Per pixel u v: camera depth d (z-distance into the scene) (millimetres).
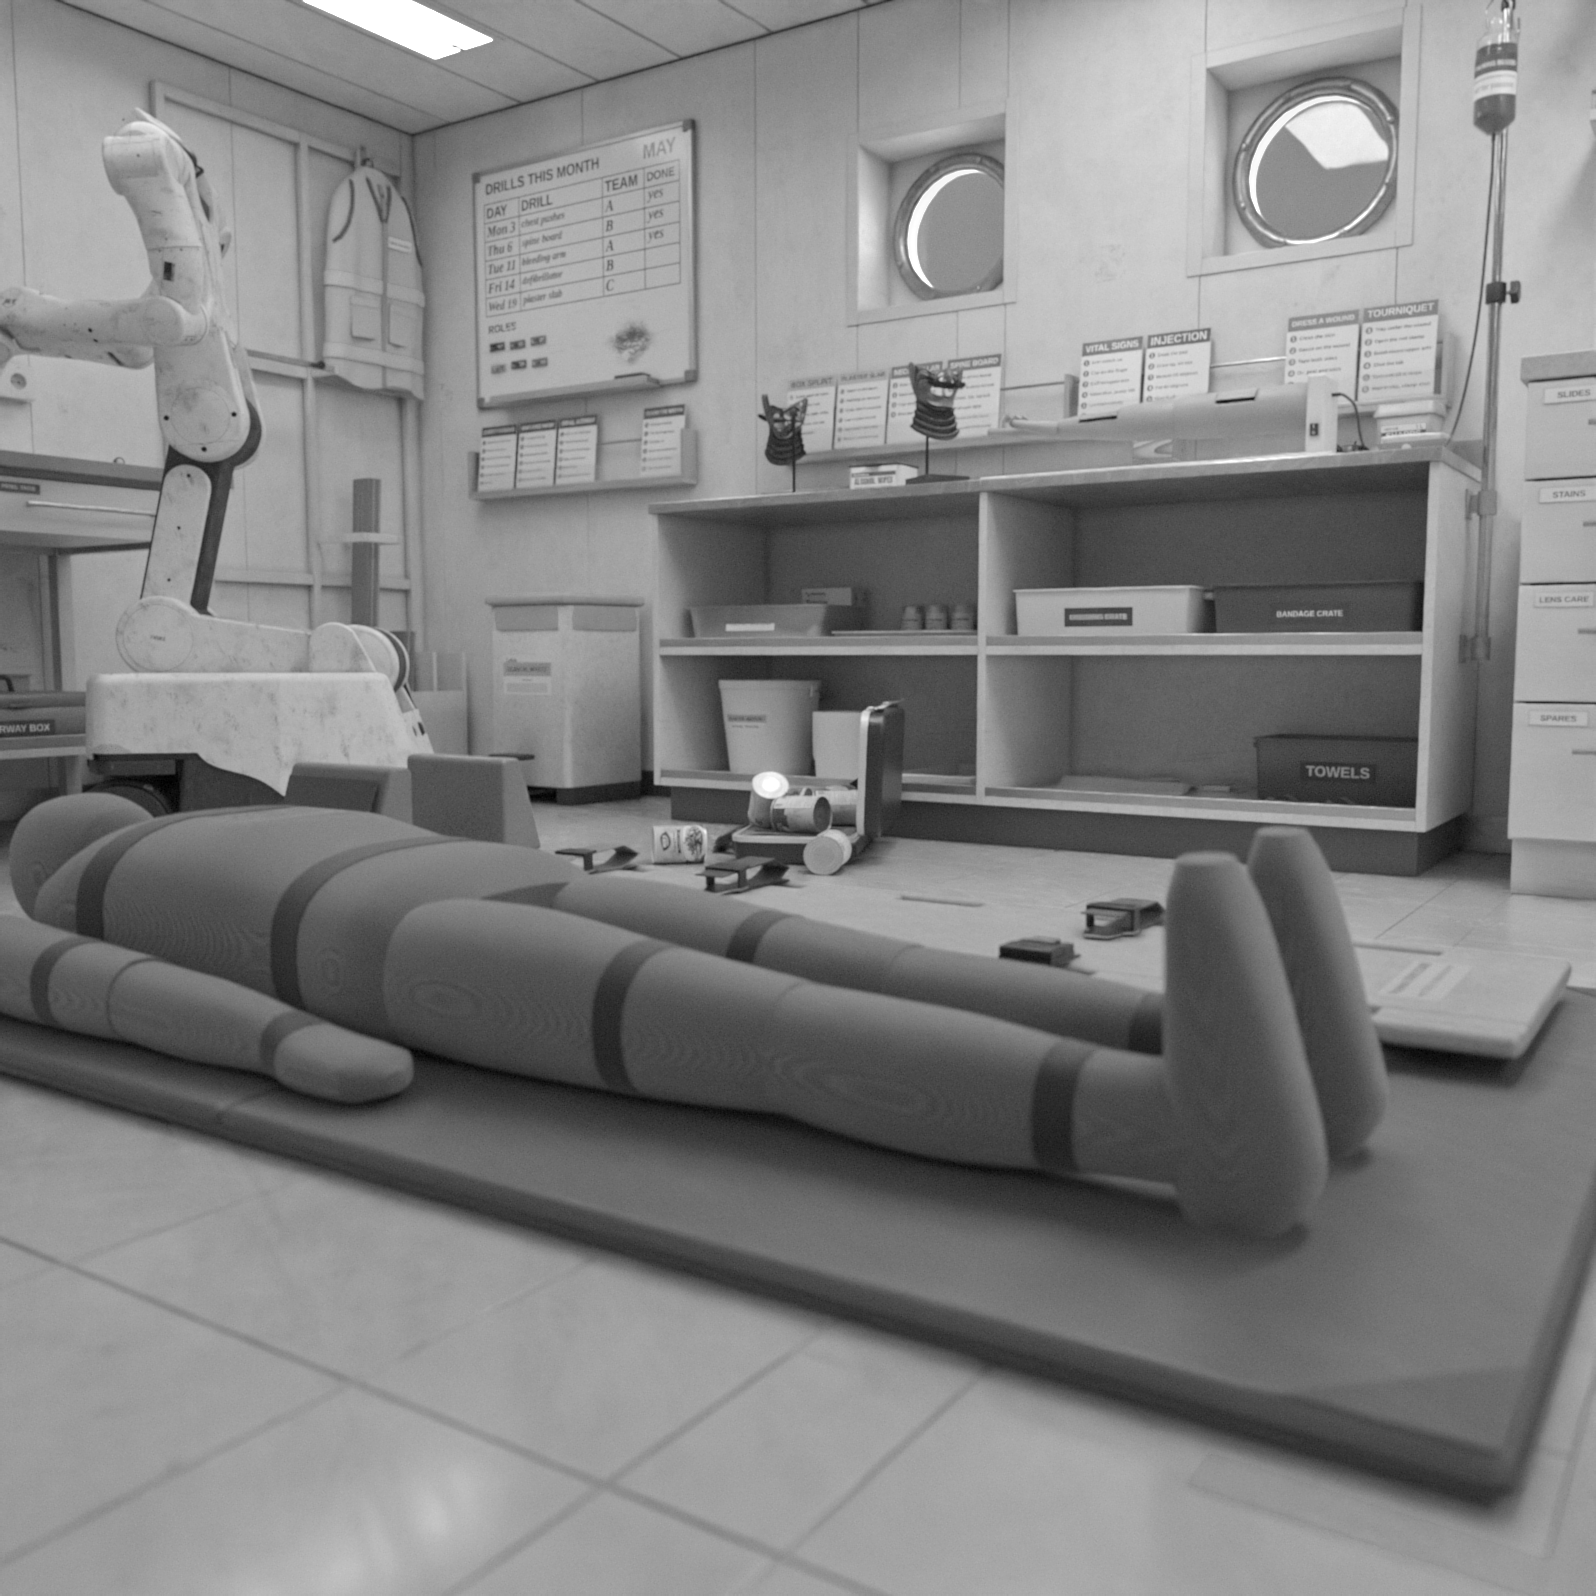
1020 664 3288
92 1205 1108
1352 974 1123
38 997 1472
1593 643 2395
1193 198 3301
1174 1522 703
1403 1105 1254
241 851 1533
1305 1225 990
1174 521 3367
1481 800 3074
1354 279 3131
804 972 1347
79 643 3813
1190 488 3055
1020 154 3523
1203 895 958
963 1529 698
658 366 4151
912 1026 1101
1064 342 3500
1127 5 3353
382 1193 1133
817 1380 840
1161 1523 702
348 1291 958
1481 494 2833
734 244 3996
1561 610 2417
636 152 4135
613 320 4228
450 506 4671
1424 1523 701
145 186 2530
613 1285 967
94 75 3769
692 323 4071
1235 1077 952
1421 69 3028
